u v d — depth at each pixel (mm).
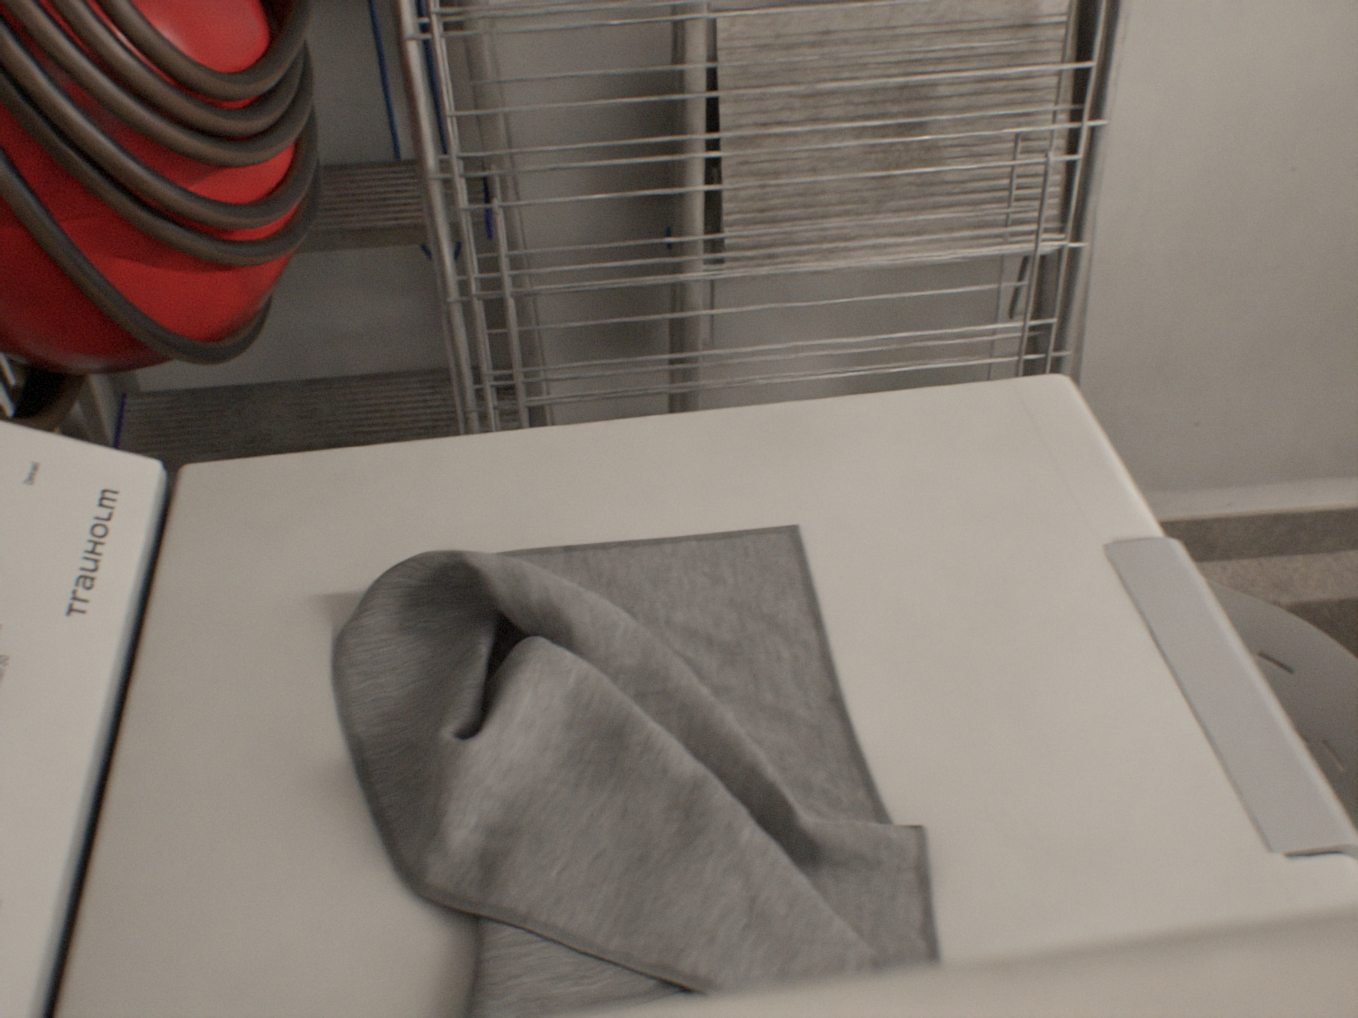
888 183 1193
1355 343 1522
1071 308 1182
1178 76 1279
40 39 672
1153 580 541
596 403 1489
